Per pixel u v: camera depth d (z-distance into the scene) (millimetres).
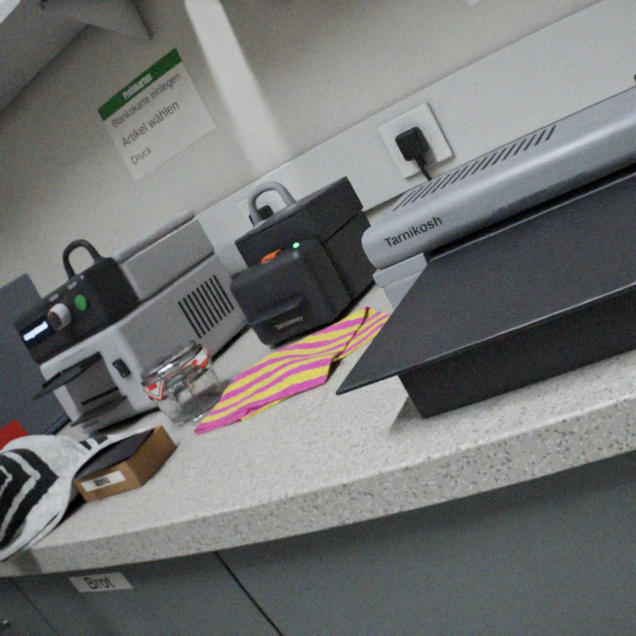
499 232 625
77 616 707
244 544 502
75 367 881
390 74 993
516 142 712
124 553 557
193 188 1151
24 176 1244
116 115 1135
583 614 488
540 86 937
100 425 914
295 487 472
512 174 603
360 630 558
